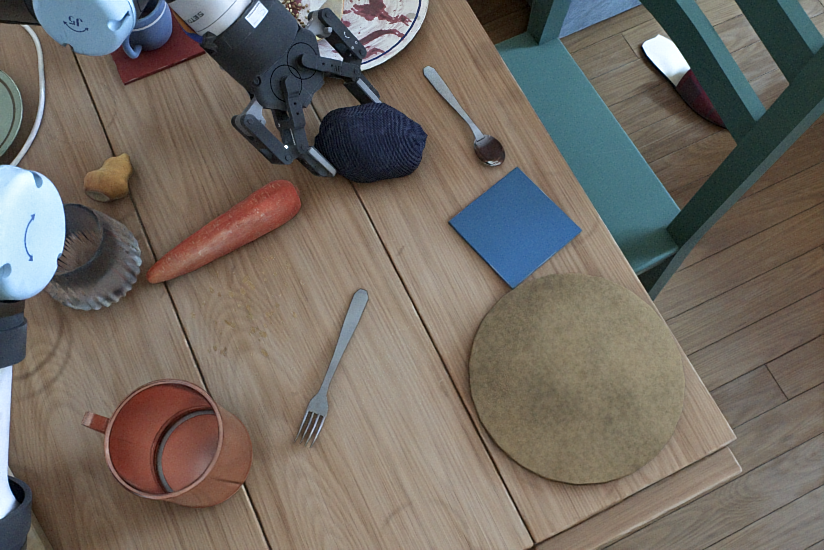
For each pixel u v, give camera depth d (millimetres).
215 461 560
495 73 805
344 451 676
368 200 757
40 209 441
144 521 658
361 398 692
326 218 751
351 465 672
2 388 453
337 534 653
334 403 690
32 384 699
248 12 630
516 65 1155
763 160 843
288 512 659
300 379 698
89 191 737
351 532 653
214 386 697
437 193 759
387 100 795
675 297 1508
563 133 1116
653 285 1213
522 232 739
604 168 1096
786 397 1440
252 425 684
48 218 451
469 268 732
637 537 1359
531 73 1150
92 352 709
